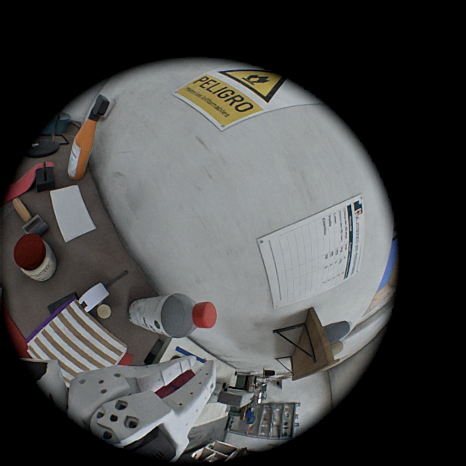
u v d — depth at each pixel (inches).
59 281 3.86
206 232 7.47
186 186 6.25
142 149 5.32
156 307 5.44
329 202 2.75
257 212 5.52
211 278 9.33
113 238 9.77
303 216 4.24
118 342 6.24
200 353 19.06
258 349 13.88
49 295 2.74
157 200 7.50
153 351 33.10
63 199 4.32
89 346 3.95
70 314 3.81
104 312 5.62
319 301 5.77
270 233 5.74
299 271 5.80
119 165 6.63
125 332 7.38
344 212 2.19
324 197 2.85
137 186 7.37
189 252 8.84
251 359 18.12
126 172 6.89
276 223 5.31
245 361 20.22
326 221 3.39
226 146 3.99
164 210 7.75
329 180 2.05
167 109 2.73
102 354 4.43
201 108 2.46
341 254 3.35
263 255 6.56
